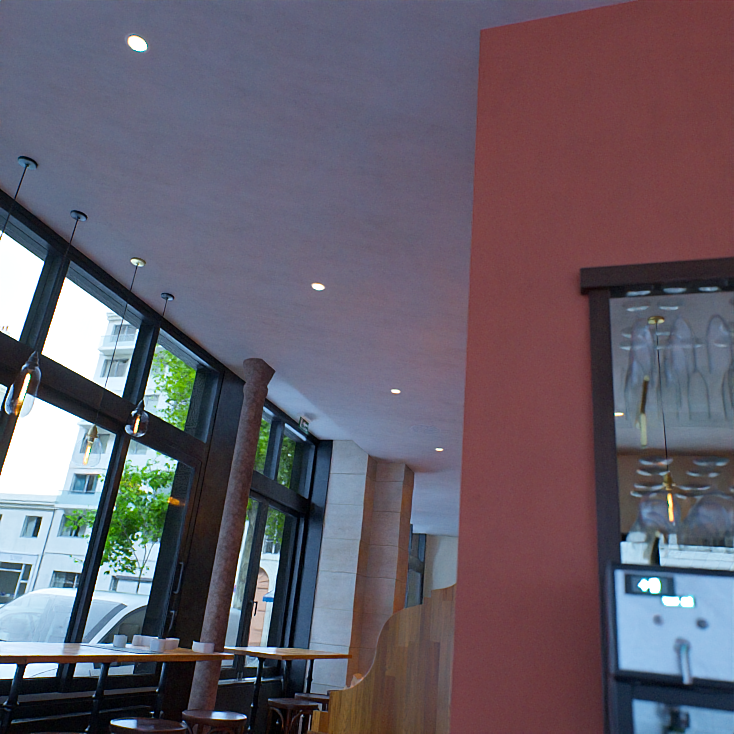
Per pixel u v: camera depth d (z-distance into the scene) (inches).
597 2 80.87
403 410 236.18
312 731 99.24
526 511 60.52
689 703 39.14
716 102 71.10
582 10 82.02
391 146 108.50
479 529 61.18
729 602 38.65
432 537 520.89
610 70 77.10
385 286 152.69
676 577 39.99
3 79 103.00
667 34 76.61
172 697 197.32
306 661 273.23
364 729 97.39
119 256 166.28
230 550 200.63
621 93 75.36
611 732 43.96
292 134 108.16
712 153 68.88
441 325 168.85
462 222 126.29
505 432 64.03
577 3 81.26
